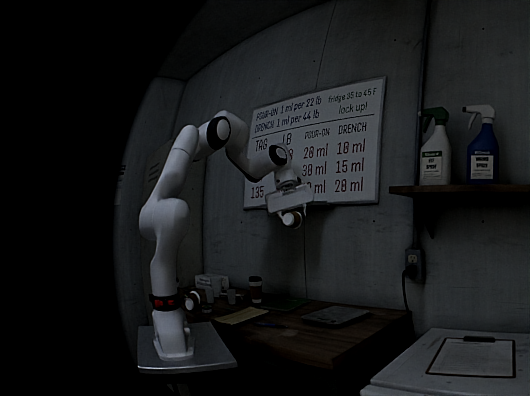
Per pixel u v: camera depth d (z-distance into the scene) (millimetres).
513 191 1093
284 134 1455
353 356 934
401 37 1353
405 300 1267
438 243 1368
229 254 1577
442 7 1316
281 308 1223
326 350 879
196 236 1565
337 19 1405
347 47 1399
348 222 1429
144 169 1418
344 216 1431
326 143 1415
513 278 1328
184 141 666
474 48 1305
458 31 1311
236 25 1291
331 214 1442
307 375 873
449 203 1353
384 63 1371
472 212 1340
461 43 1312
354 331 1073
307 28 1438
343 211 1431
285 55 1466
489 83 1303
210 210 1600
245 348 917
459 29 1310
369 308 1389
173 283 632
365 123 1379
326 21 1416
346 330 1076
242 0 1042
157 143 1534
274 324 1017
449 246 1362
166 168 613
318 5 1424
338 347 913
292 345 879
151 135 1414
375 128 1372
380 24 1367
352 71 1398
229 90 1554
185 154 672
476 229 1341
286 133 1453
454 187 1122
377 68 1377
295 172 1449
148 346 515
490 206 1328
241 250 1555
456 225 1353
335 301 1460
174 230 596
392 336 1422
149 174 1317
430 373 903
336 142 1406
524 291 1324
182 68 1412
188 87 1672
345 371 1475
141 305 1417
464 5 1299
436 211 1363
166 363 494
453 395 805
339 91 1395
